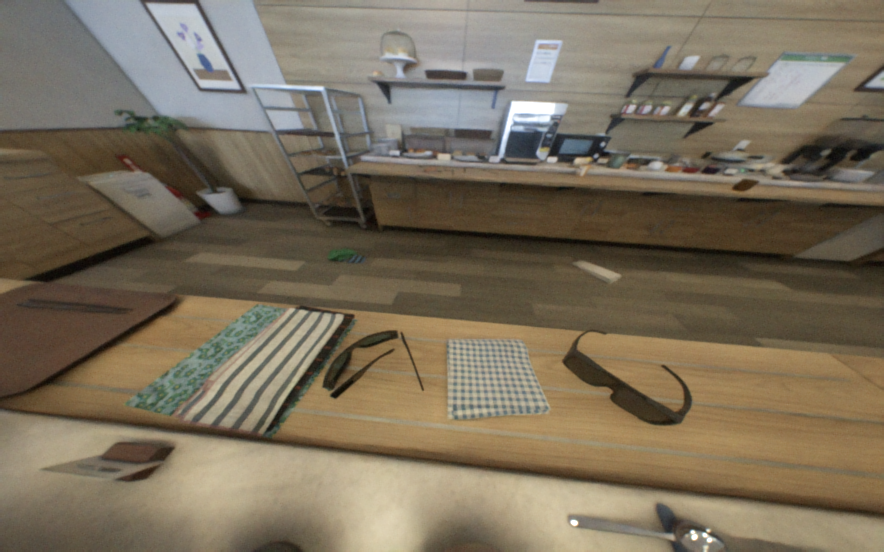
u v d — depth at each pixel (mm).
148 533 190
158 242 1882
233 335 406
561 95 1654
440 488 220
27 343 370
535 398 326
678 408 333
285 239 2015
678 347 425
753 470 275
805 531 206
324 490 216
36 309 430
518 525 202
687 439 300
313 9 1426
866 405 348
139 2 1472
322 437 285
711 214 1747
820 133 1692
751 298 1578
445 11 1382
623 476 266
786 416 330
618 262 1917
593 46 1442
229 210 2398
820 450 296
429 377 356
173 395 318
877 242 1847
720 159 1668
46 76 1475
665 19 1328
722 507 217
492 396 325
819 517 215
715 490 259
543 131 1579
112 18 1546
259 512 202
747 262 2010
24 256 1300
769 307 1505
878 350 1238
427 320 456
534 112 1466
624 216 1834
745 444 298
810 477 272
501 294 1504
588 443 291
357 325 438
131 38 1621
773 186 1526
